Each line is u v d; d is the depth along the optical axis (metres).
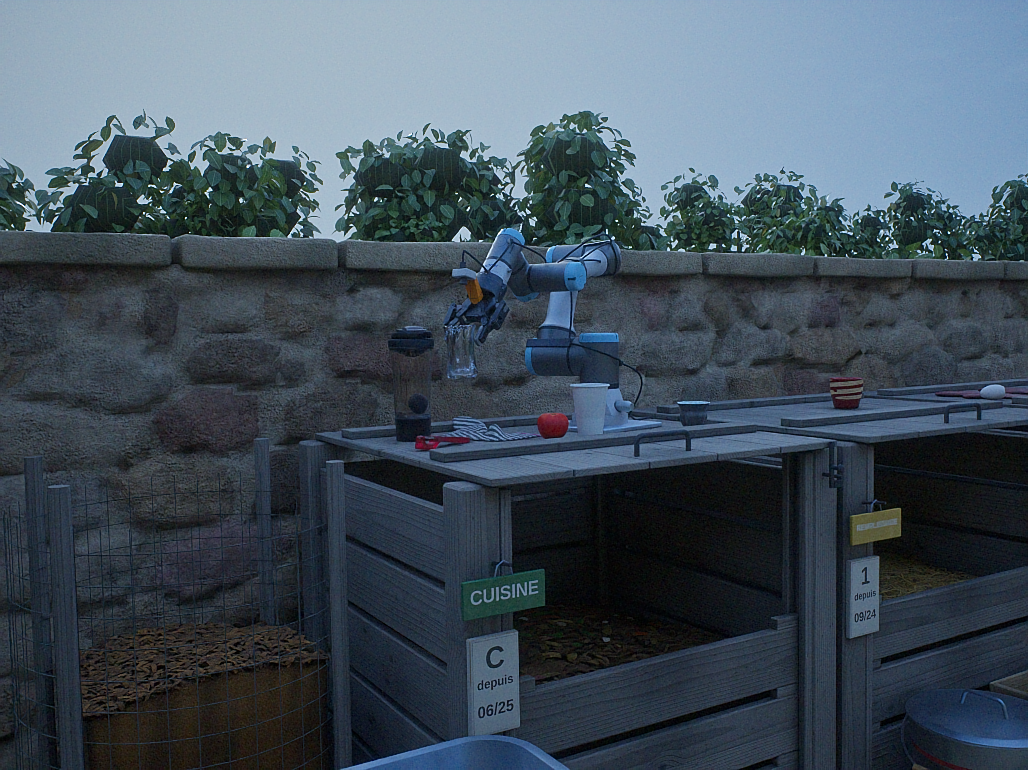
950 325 3.531
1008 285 3.706
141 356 2.103
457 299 2.483
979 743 1.850
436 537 1.651
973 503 2.615
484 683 1.532
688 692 1.804
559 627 2.120
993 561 2.573
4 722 1.989
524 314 2.579
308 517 2.155
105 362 2.059
